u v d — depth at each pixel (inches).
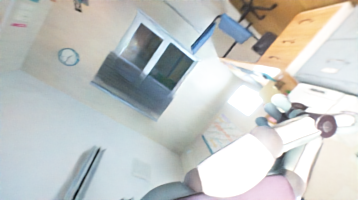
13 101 70.20
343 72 40.44
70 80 96.66
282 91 72.95
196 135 123.85
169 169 102.49
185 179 4.09
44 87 91.58
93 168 65.03
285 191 3.55
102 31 90.23
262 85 86.01
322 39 51.68
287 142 3.91
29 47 87.21
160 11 91.05
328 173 49.93
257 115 86.08
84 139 77.97
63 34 87.97
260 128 4.11
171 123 116.99
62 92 98.37
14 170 49.30
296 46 54.76
